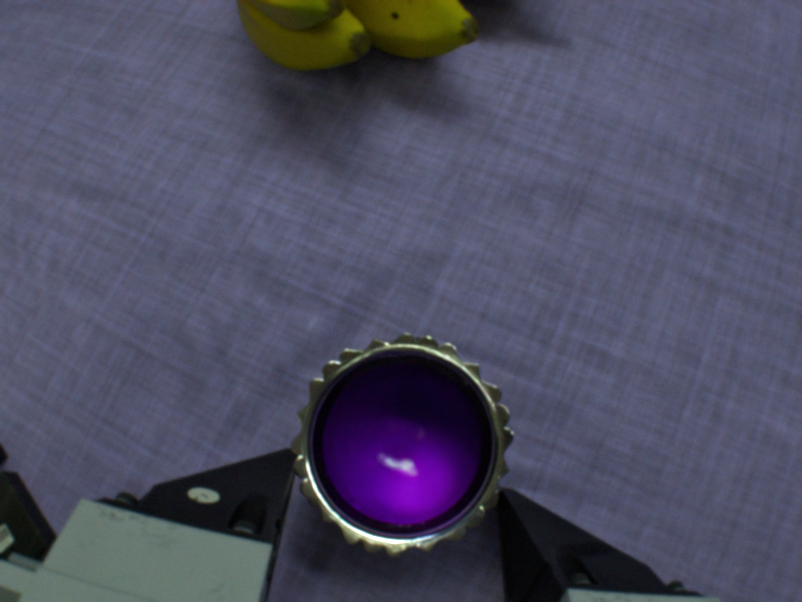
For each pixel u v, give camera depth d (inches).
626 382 8.24
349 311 8.90
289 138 9.87
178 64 10.62
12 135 10.61
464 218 9.17
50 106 10.70
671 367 8.23
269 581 5.63
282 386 8.65
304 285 9.08
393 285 8.95
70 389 8.93
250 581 4.25
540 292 8.73
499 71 9.91
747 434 7.84
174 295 9.23
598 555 5.79
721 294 8.47
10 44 11.46
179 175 9.87
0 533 7.91
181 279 9.29
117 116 10.41
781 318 8.27
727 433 7.88
